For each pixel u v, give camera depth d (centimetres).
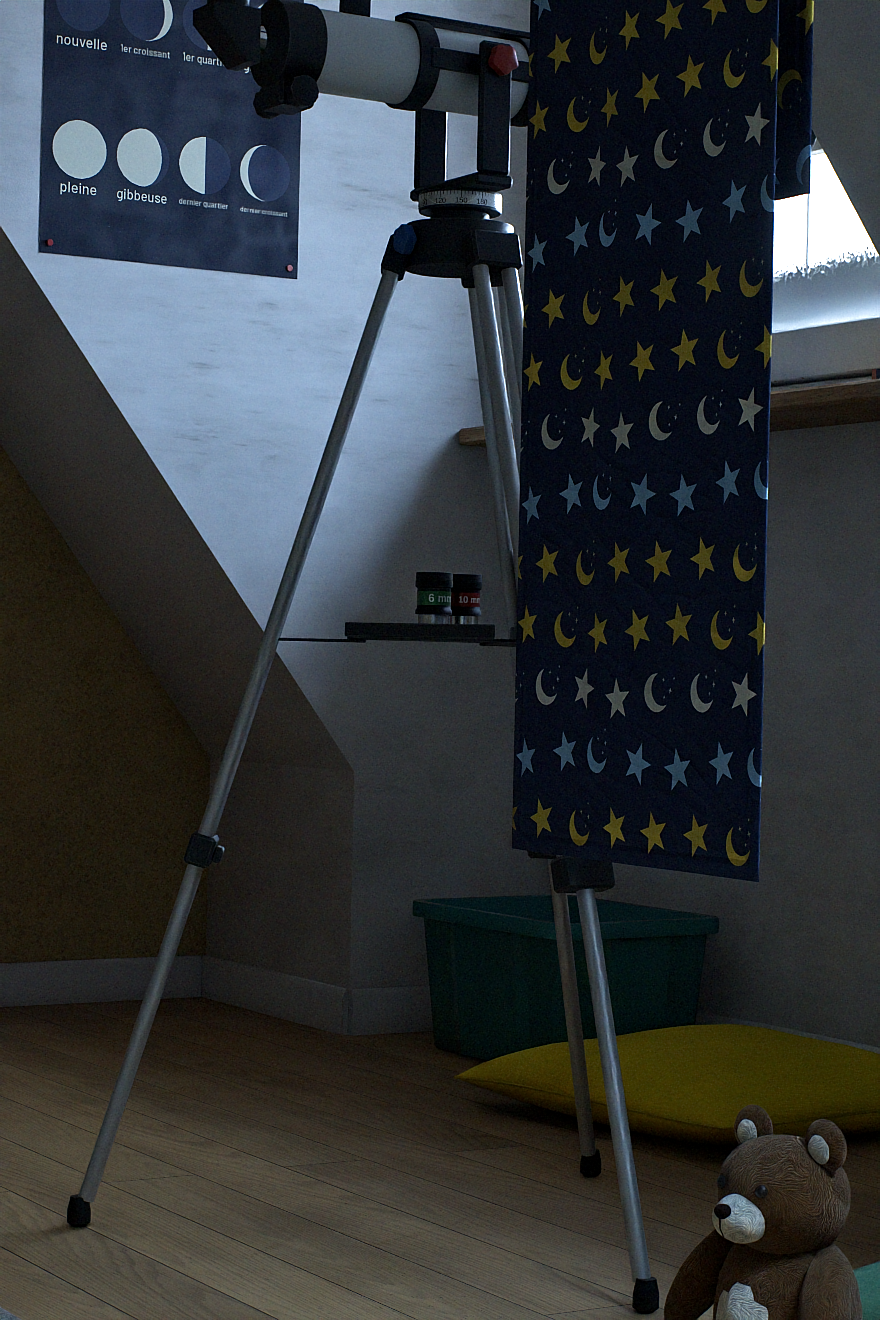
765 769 382.0
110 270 387.7
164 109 391.7
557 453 207.5
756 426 186.0
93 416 397.3
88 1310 234.2
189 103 393.8
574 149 206.6
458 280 418.4
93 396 392.6
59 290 383.6
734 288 188.7
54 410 406.9
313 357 405.2
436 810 417.4
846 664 367.2
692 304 193.1
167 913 448.7
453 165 417.6
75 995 439.0
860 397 335.1
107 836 442.9
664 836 194.5
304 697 405.7
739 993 386.2
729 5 189.9
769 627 381.9
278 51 256.2
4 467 432.7
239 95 398.0
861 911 363.4
